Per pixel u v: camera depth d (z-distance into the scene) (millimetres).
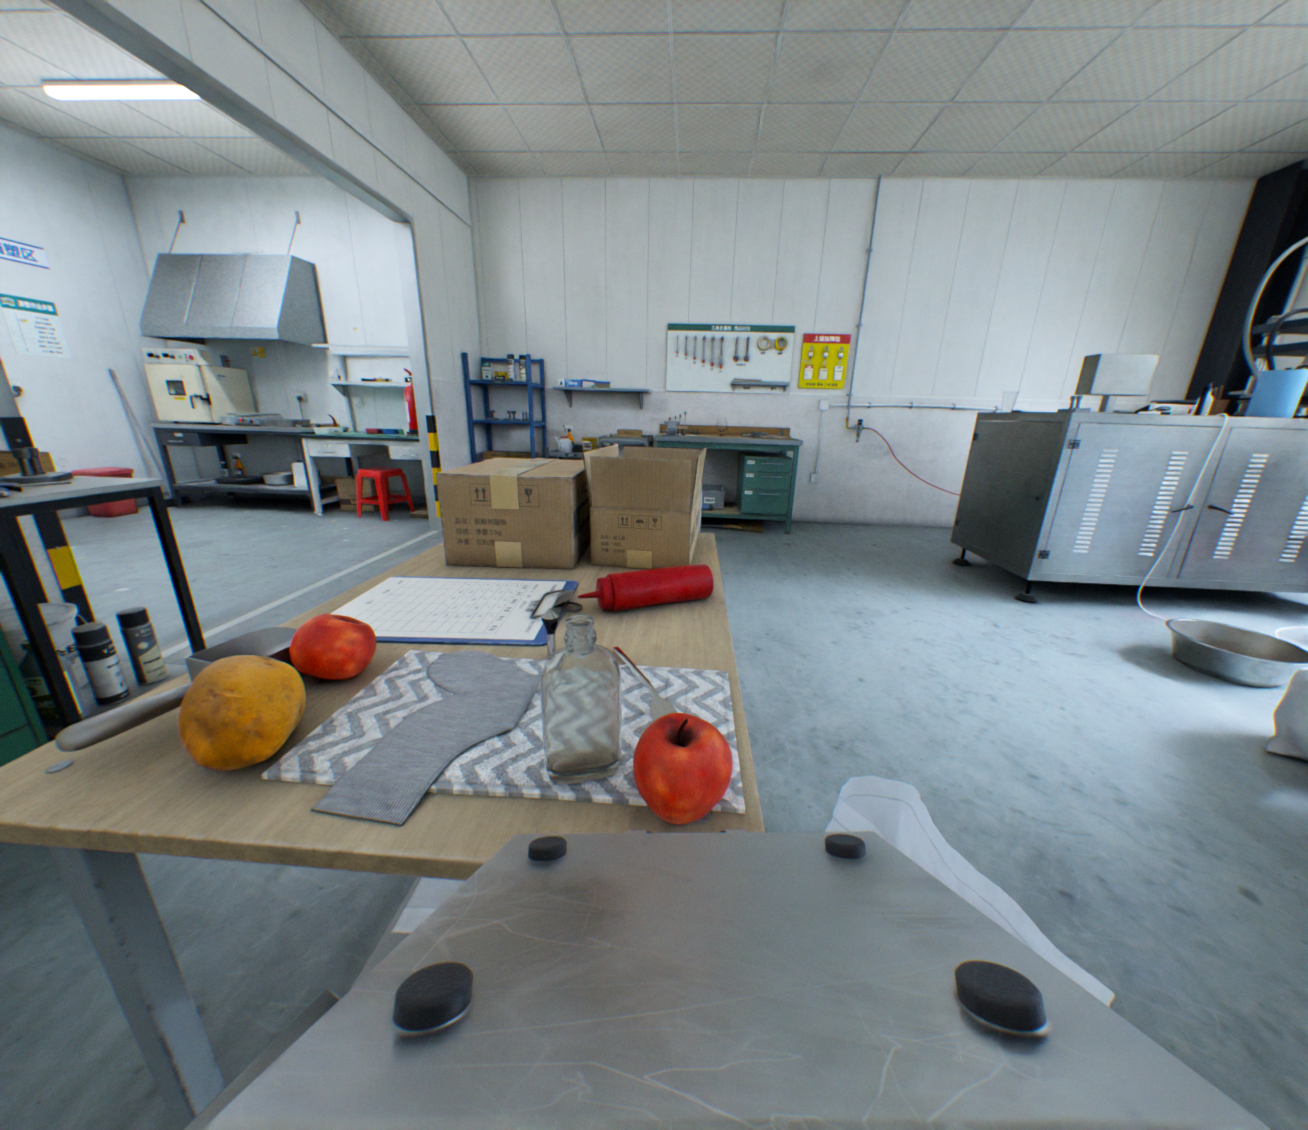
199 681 365
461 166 4001
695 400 4575
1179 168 3695
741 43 2586
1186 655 2097
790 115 3192
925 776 1413
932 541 4183
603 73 2849
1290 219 3748
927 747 1539
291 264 4212
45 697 1225
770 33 2507
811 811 1275
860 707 1741
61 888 1017
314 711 441
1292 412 2537
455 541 843
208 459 5067
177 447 4893
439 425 3887
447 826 325
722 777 319
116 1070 745
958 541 3471
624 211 4158
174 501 4574
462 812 336
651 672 517
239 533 3771
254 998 840
